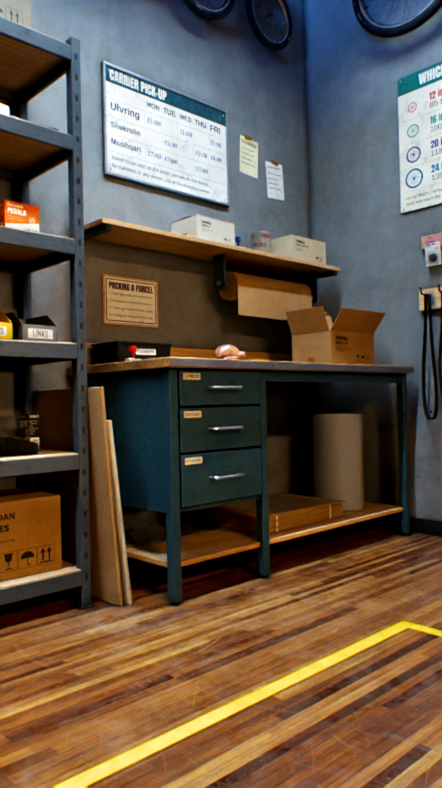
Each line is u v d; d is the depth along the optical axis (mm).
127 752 1357
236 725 1461
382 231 3644
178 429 2354
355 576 2661
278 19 3864
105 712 1536
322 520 3109
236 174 3584
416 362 3497
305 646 1919
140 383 2473
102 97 2980
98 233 2712
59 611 2296
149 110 3156
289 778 1252
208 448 2447
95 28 2968
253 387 2625
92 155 2940
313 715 1499
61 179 2828
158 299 3183
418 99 3466
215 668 1775
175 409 2345
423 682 1659
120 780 1258
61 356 2289
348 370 3033
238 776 1262
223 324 3487
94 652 1909
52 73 2485
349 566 2822
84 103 2918
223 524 2947
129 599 2347
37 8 2768
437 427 3412
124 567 2341
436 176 3395
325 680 1684
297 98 3970
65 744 1396
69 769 1300
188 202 3335
